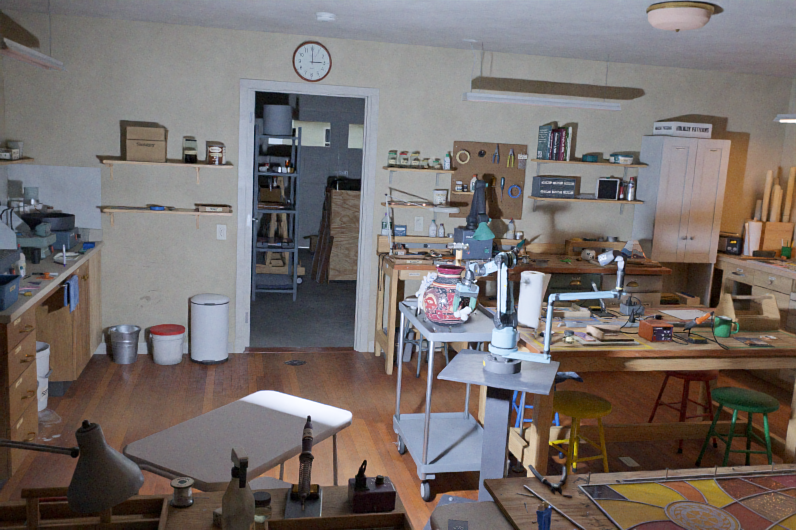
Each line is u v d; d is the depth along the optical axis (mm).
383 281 5729
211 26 5225
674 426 4063
